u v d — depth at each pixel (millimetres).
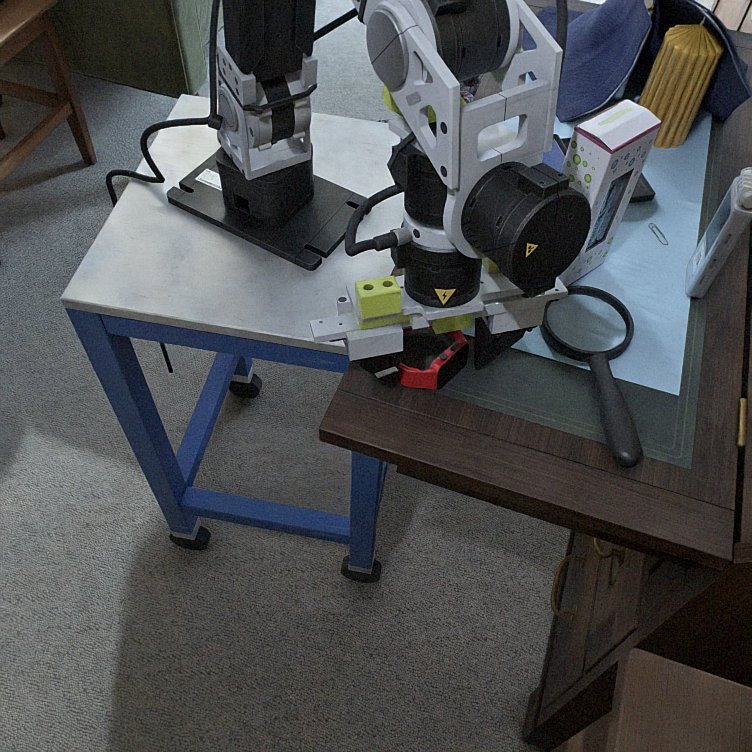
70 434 1437
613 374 626
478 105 390
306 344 730
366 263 789
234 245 798
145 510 1346
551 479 564
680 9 771
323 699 1164
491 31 399
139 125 2034
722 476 570
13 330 1586
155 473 1049
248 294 756
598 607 898
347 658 1202
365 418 593
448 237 442
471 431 588
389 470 1414
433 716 1154
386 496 1381
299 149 766
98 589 1256
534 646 1225
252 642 1212
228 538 1319
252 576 1279
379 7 395
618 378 624
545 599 1273
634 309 671
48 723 1129
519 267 408
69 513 1337
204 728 1133
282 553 1306
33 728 1124
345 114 2099
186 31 1659
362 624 1236
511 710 1164
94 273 766
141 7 1605
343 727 1140
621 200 627
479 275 520
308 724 1141
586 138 564
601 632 845
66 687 1161
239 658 1196
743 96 744
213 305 746
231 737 1126
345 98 2146
